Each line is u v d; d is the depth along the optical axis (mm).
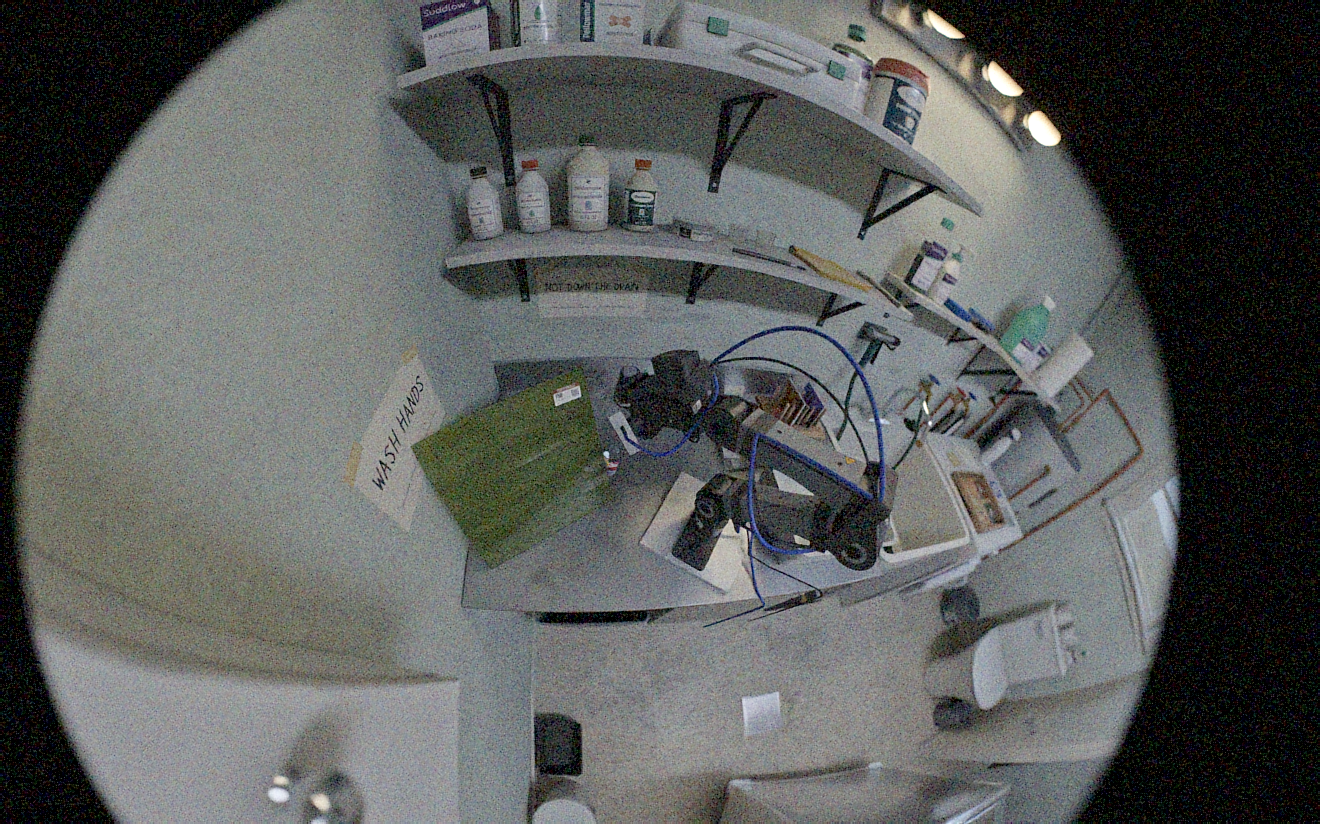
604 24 108
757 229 445
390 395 347
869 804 462
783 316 654
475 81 169
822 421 838
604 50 128
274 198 100
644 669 1264
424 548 444
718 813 881
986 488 704
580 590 584
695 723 1126
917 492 860
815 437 777
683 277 595
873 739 949
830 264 463
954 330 533
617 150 357
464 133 301
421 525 439
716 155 346
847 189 334
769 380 834
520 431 492
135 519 53
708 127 301
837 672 1182
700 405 443
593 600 574
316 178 129
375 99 130
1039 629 492
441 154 316
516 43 127
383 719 119
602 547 630
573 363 801
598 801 944
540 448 528
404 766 122
